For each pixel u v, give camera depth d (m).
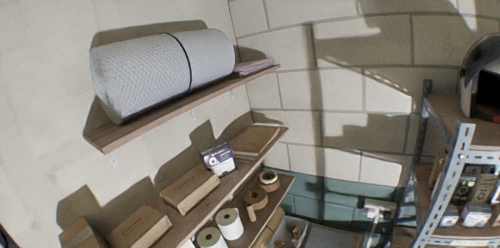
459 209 0.411
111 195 0.508
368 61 0.683
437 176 0.507
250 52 0.960
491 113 0.332
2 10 0.191
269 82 0.976
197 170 0.670
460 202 0.418
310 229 1.151
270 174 1.089
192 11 0.726
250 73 0.711
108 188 0.501
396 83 0.653
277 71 0.927
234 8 0.894
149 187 0.623
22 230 0.262
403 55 0.596
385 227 0.931
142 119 0.427
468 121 0.346
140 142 0.595
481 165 0.394
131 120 0.446
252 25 0.887
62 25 0.354
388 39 0.605
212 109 0.868
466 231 0.333
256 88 1.034
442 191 0.342
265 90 1.009
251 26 0.892
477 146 0.263
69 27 0.372
